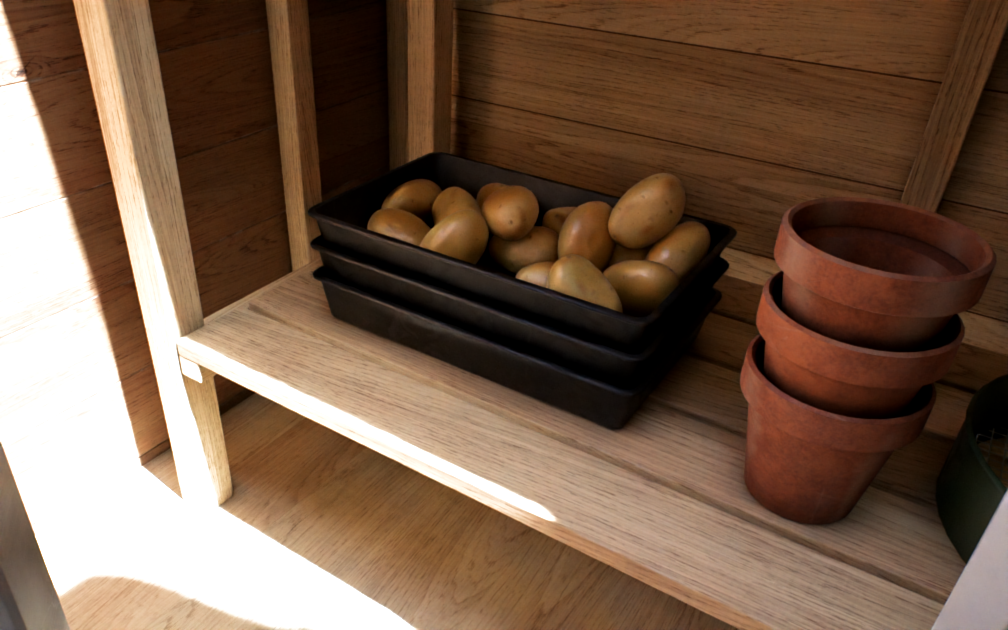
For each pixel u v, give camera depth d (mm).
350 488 1008
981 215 861
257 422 1115
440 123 1100
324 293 915
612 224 742
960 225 548
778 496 619
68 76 785
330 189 1164
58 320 864
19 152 769
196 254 994
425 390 762
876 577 581
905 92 851
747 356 606
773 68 914
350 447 1075
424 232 809
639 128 1036
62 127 797
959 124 806
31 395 866
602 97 1046
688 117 994
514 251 780
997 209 850
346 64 1106
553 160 1129
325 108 1101
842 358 521
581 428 719
